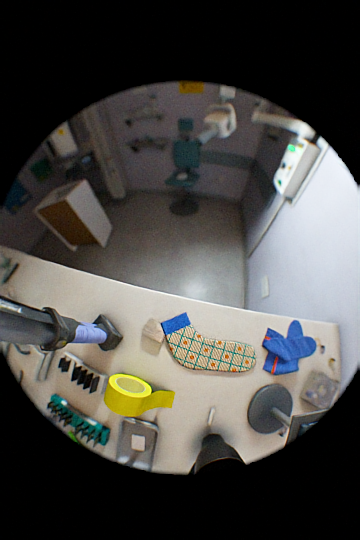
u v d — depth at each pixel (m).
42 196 1.531
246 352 0.253
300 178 0.456
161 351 0.265
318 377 0.184
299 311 0.467
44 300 0.320
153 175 1.867
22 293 0.332
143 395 0.174
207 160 1.486
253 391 0.214
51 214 0.988
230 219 1.787
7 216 1.026
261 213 1.083
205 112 0.924
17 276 0.373
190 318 0.300
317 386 0.169
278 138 0.650
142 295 0.329
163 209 1.928
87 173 1.879
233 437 0.166
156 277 1.351
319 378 0.179
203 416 0.196
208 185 1.857
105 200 2.230
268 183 0.906
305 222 0.487
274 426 0.158
